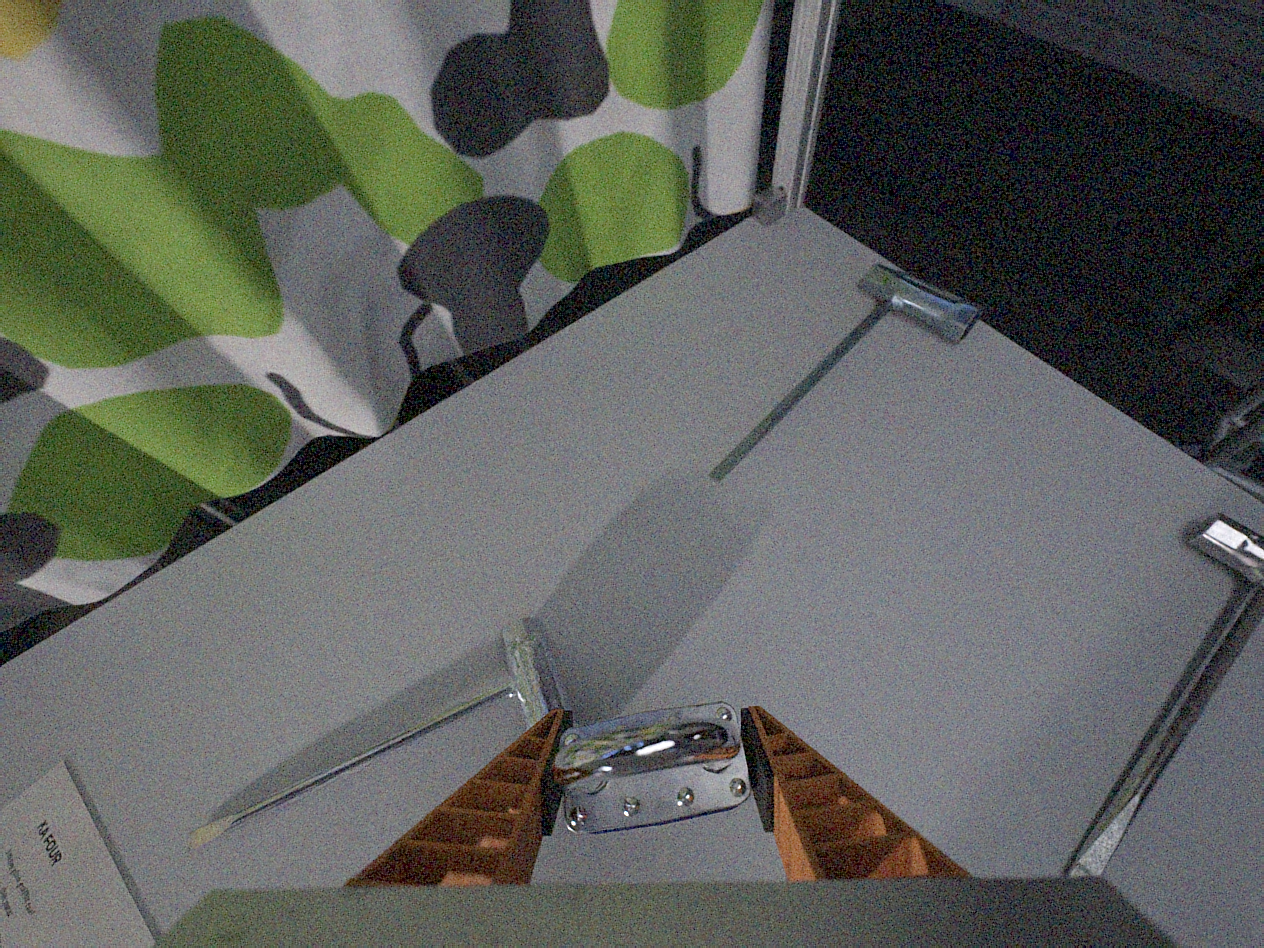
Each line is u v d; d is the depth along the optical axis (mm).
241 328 286
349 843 259
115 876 257
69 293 237
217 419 312
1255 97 1026
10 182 211
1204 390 1298
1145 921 58
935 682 279
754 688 282
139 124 206
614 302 414
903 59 1461
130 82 201
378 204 294
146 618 316
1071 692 274
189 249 243
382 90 256
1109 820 242
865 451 343
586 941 57
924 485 330
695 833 254
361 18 234
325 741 281
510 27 282
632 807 122
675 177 388
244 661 302
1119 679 275
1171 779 254
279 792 263
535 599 310
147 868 259
